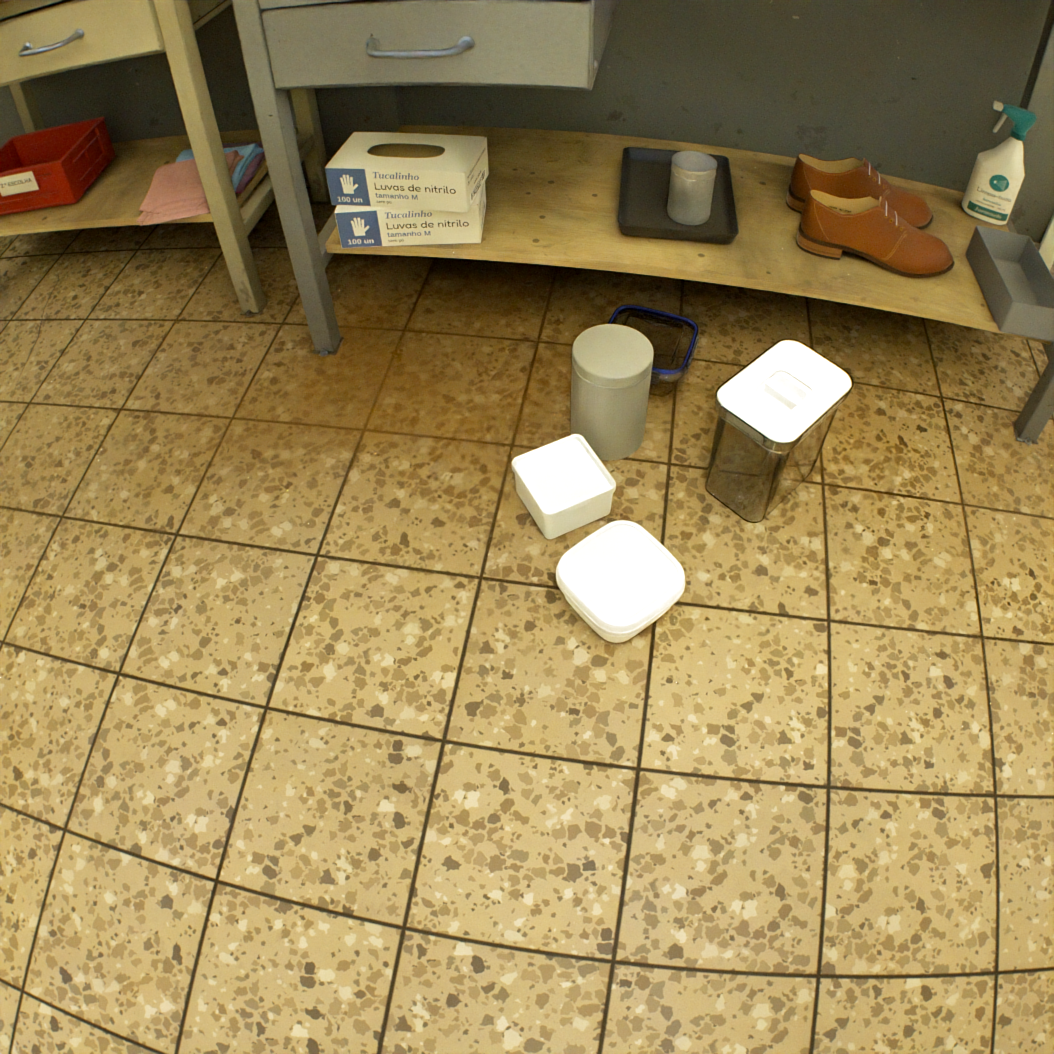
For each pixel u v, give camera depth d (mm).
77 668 1069
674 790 990
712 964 862
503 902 908
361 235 1262
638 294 1528
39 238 1744
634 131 1596
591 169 1424
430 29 899
